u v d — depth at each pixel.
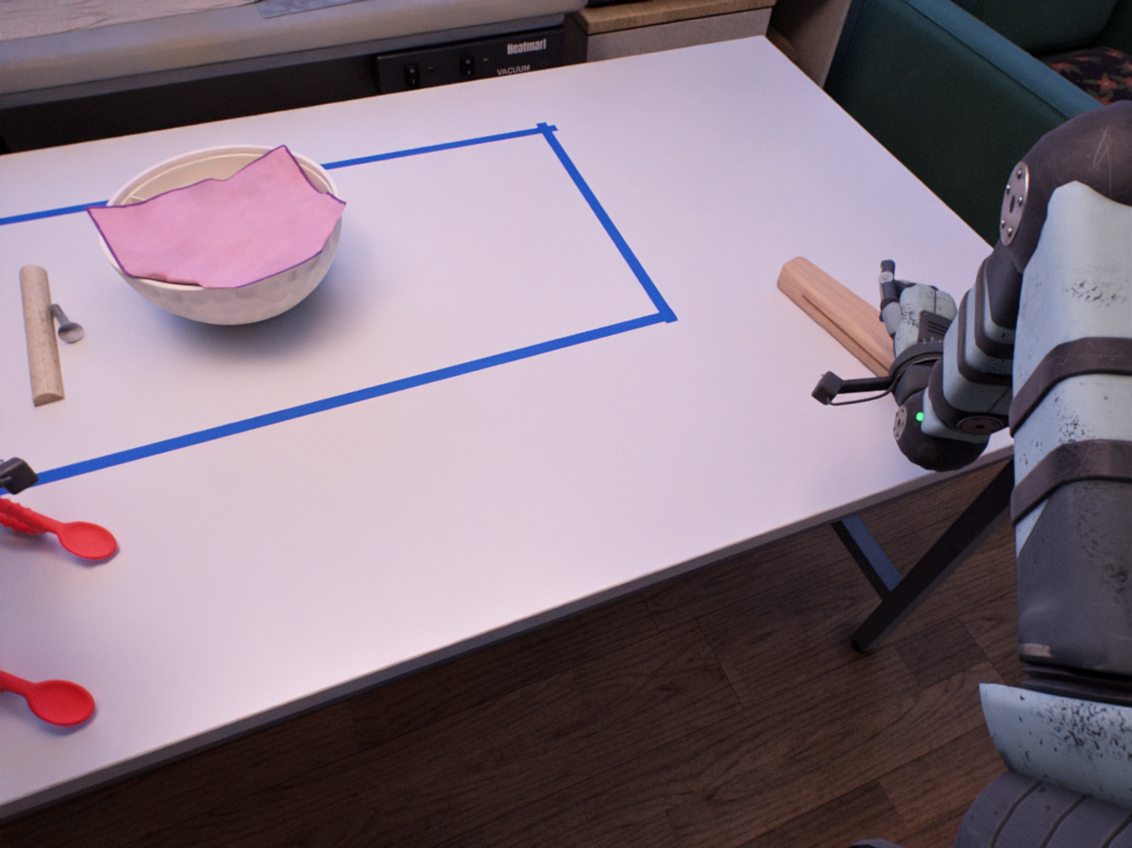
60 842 1.231
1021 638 0.288
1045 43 2.051
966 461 0.595
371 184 1.011
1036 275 0.333
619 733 1.374
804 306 0.894
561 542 0.701
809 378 0.838
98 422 0.758
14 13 1.057
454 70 1.239
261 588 0.660
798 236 0.987
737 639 1.492
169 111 1.181
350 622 0.645
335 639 0.636
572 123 1.122
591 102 1.159
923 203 1.043
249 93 1.203
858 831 1.296
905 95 1.996
